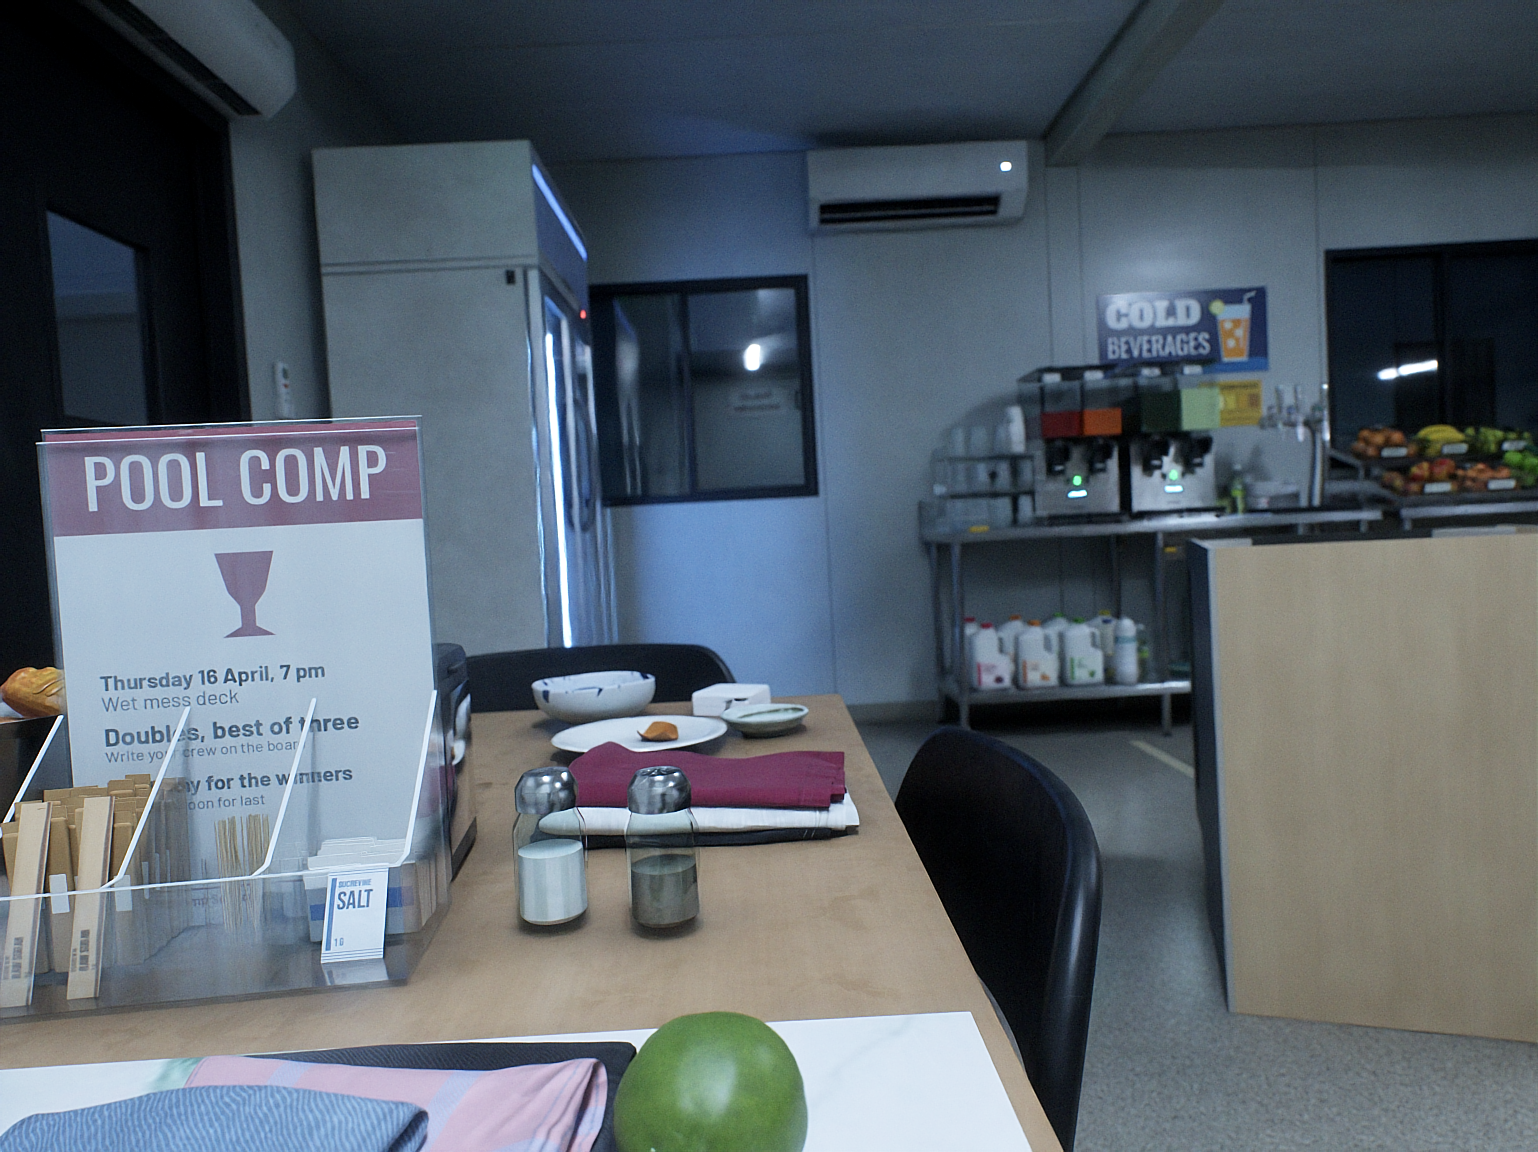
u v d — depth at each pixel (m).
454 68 3.856
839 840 0.741
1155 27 3.573
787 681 4.967
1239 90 4.461
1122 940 2.337
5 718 0.728
